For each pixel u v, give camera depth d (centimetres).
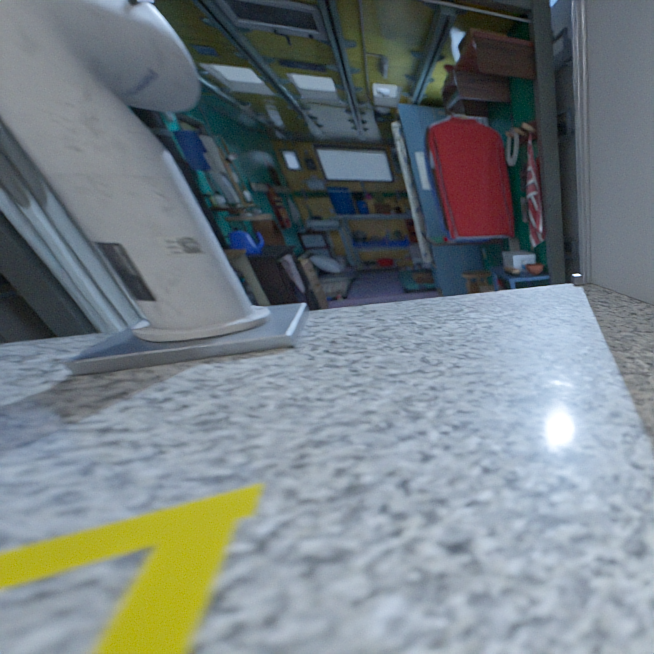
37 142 31.5
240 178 383.0
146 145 35.3
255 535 19.0
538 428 28.0
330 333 47.8
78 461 24.4
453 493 21.8
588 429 27.9
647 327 50.5
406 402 31.6
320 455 25.0
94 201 34.1
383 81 288.4
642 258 60.2
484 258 409.7
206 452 25.3
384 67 248.3
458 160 236.2
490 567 17.4
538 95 184.4
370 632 14.8
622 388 34.1
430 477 23.1
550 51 177.5
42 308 143.5
